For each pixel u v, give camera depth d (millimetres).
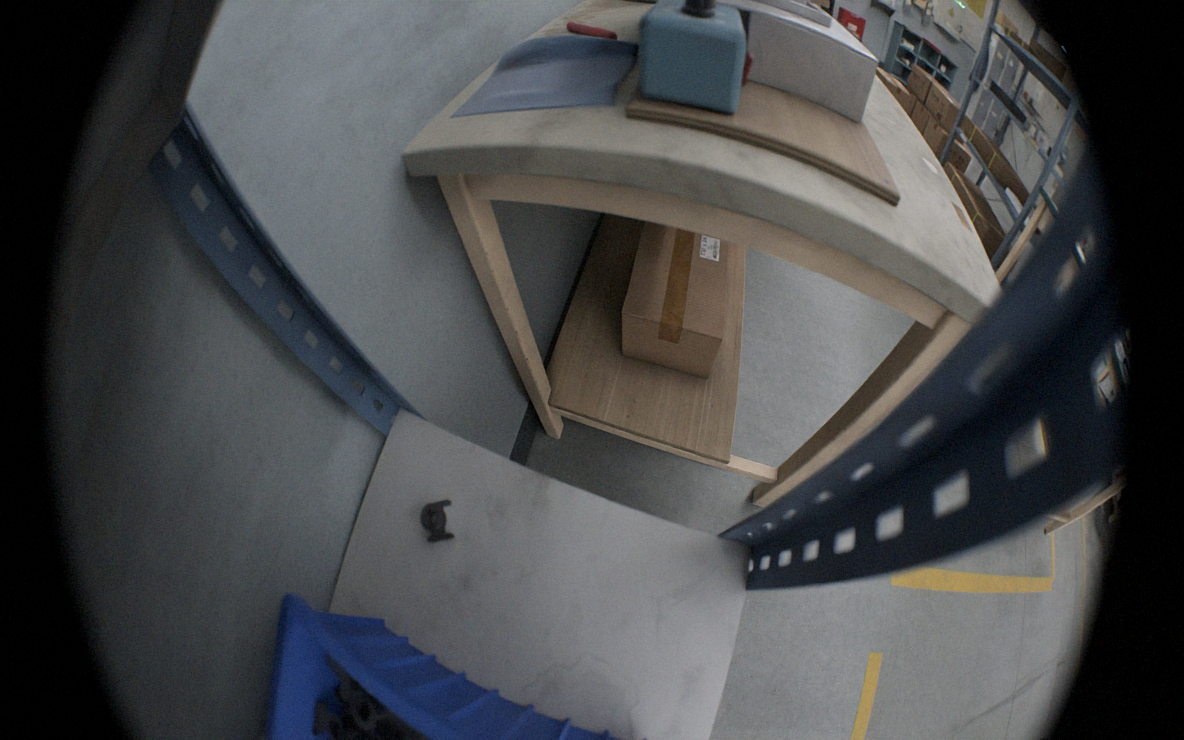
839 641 603
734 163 217
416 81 297
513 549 306
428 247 408
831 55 201
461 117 306
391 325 373
